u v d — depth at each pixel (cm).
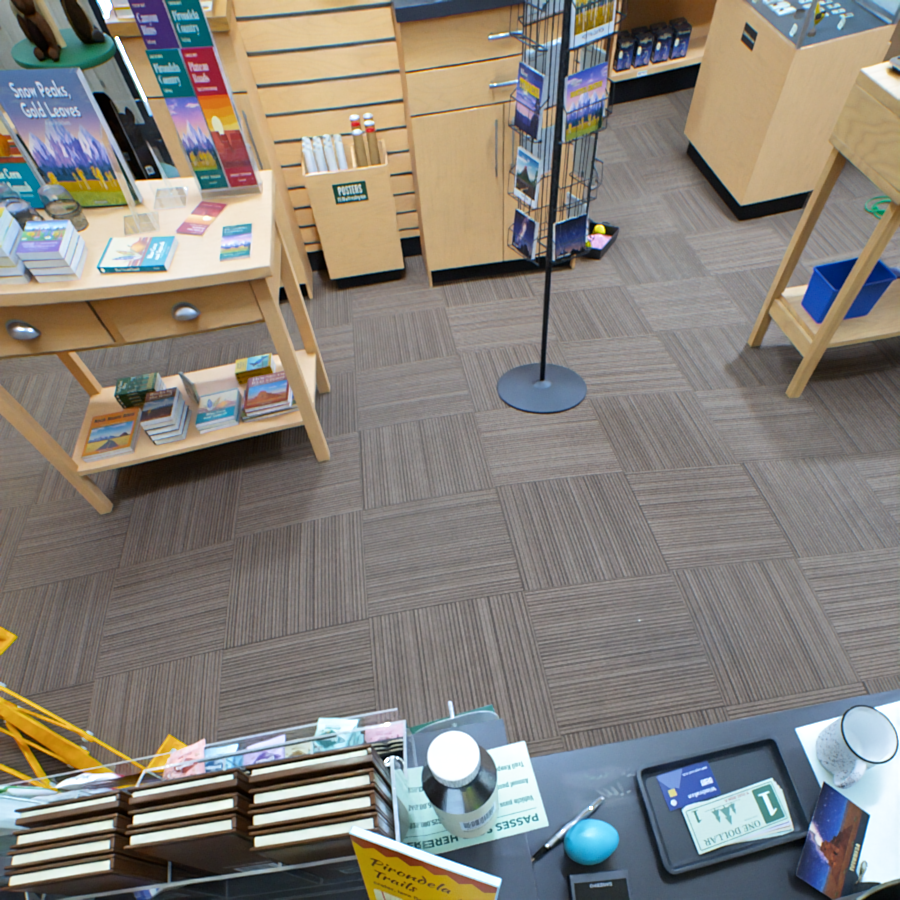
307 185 245.8
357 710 169.0
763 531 194.0
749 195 291.5
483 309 271.3
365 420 231.3
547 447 216.8
